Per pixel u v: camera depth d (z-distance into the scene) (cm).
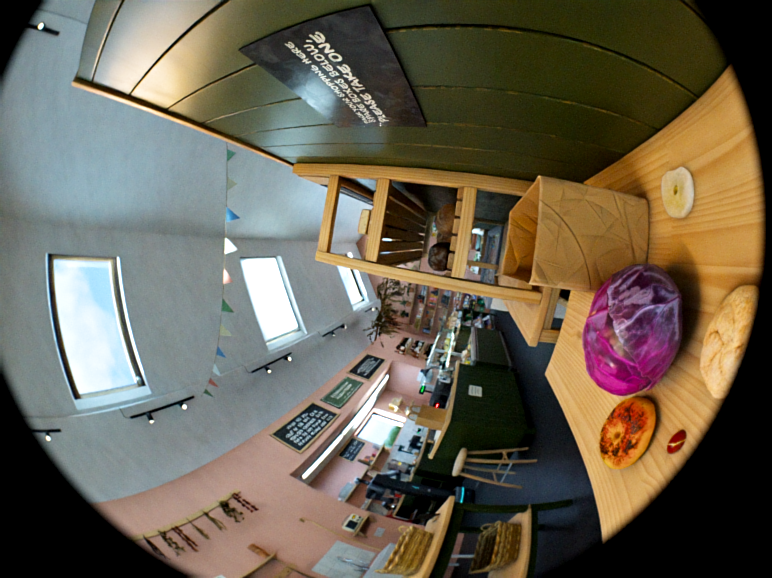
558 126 31.2
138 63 23.2
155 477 85.9
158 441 128.7
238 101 43.0
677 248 13.6
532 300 59.7
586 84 19.0
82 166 127.7
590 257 25.5
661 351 8.7
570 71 18.5
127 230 225.3
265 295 442.3
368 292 821.8
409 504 188.9
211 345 281.5
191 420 187.7
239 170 320.1
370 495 182.4
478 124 40.0
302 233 585.1
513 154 48.9
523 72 22.6
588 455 14.9
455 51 23.0
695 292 8.4
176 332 241.8
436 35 21.1
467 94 31.5
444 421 167.7
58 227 121.1
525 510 42.8
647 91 12.8
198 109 46.4
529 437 136.4
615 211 24.4
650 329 10.6
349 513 143.5
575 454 63.8
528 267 51.7
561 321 176.4
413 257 153.1
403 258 129.3
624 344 12.9
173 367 211.6
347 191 119.2
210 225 349.5
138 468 76.6
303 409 342.8
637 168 24.5
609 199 25.0
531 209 48.3
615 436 10.9
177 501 73.9
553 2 10.9
